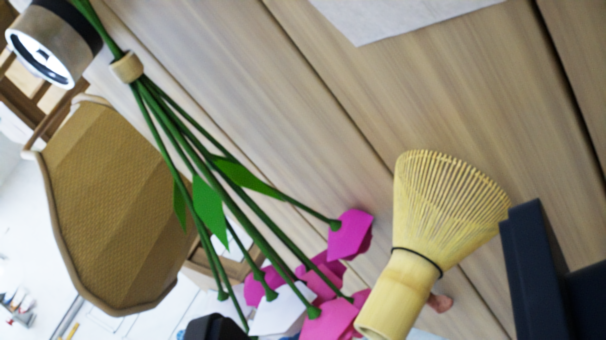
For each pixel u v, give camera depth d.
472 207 0.395
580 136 0.314
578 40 0.261
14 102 2.616
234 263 2.417
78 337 3.284
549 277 0.088
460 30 0.299
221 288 0.553
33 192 4.345
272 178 0.590
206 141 0.600
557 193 0.367
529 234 0.096
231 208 0.470
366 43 0.347
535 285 0.089
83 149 1.931
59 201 1.855
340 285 0.538
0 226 4.335
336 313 0.480
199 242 2.570
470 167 0.396
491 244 0.468
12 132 2.900
